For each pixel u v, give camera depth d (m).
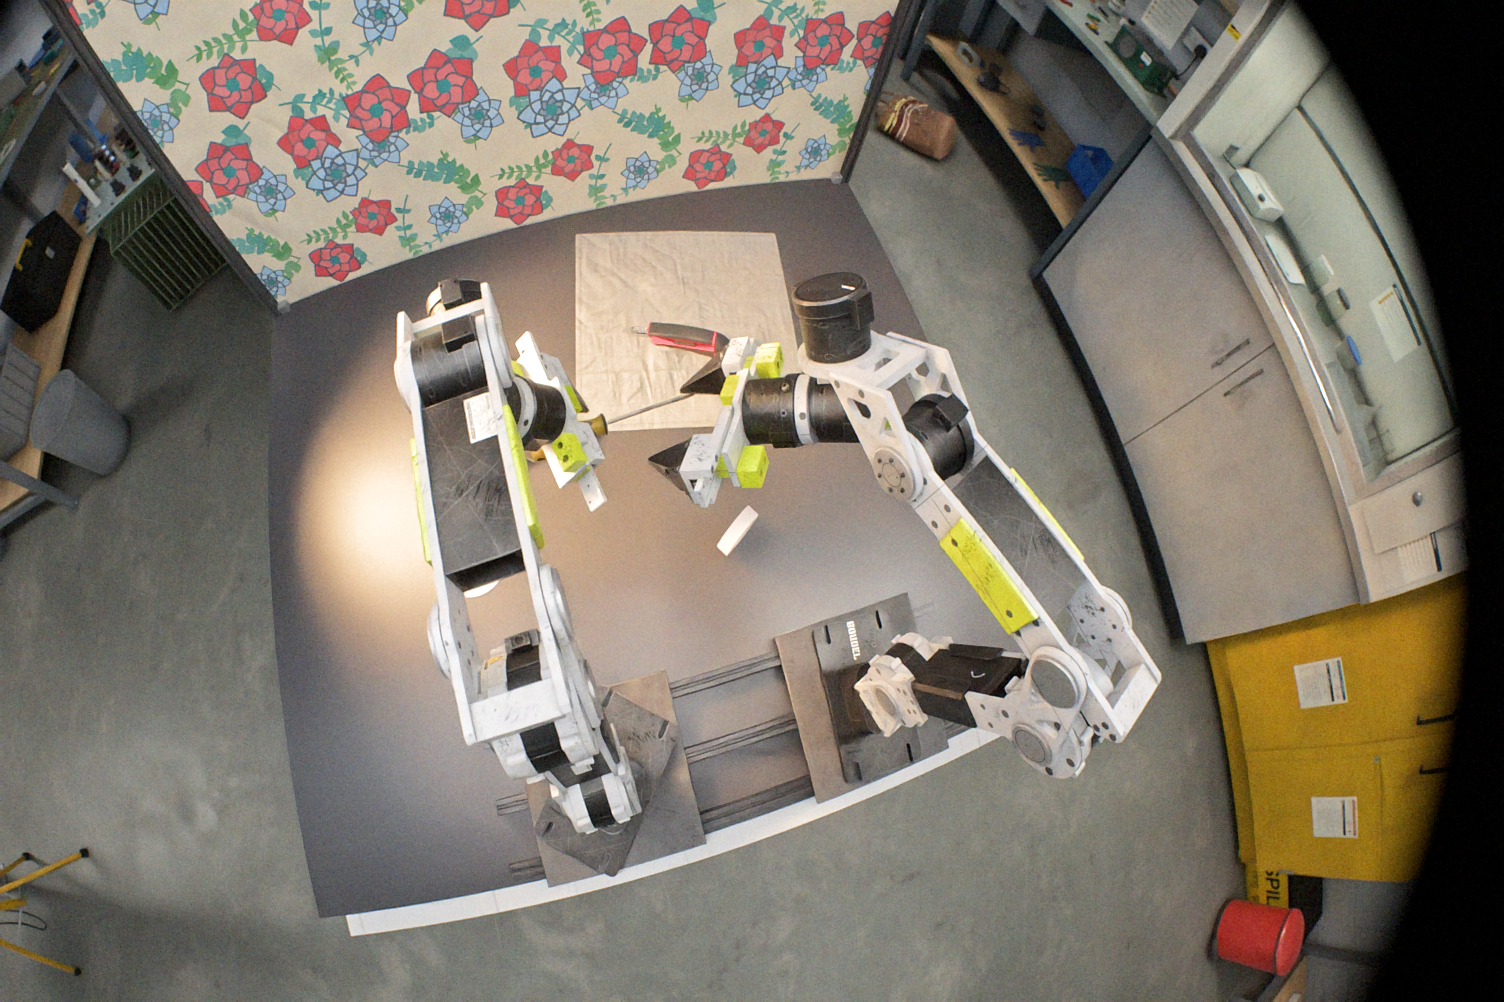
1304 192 0.852
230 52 0.452
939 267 1.903
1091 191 1.722
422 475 0.330
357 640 0.764
